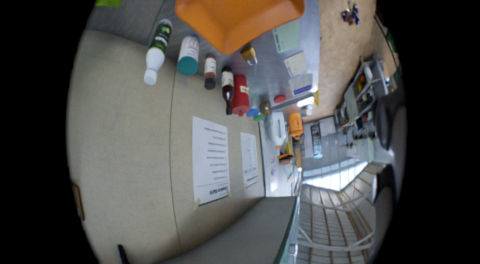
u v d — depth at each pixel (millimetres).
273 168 1144
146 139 255
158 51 194
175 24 240
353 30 667
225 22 276
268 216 513
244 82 523
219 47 318
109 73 140
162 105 315
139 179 214
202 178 411
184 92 399
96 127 104
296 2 185
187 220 316
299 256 1645
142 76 252
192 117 419
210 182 440
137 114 236
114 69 156
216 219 424
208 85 378
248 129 791
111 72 147
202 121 459
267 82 599
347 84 2082
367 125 1458
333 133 5482
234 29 299
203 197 396
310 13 219
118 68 170
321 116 5163
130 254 104
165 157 302
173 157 327
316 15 216
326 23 860
